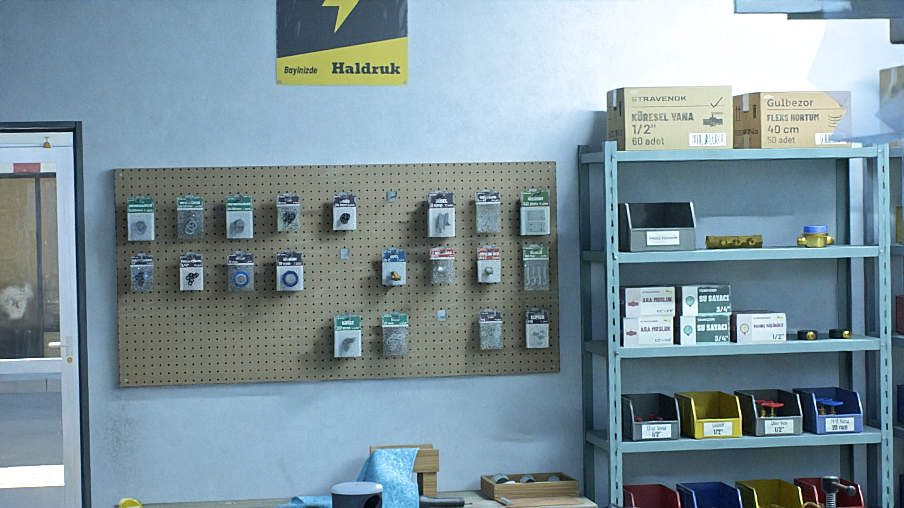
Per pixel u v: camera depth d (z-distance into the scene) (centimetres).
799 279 691.6
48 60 653.3
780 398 673.3
